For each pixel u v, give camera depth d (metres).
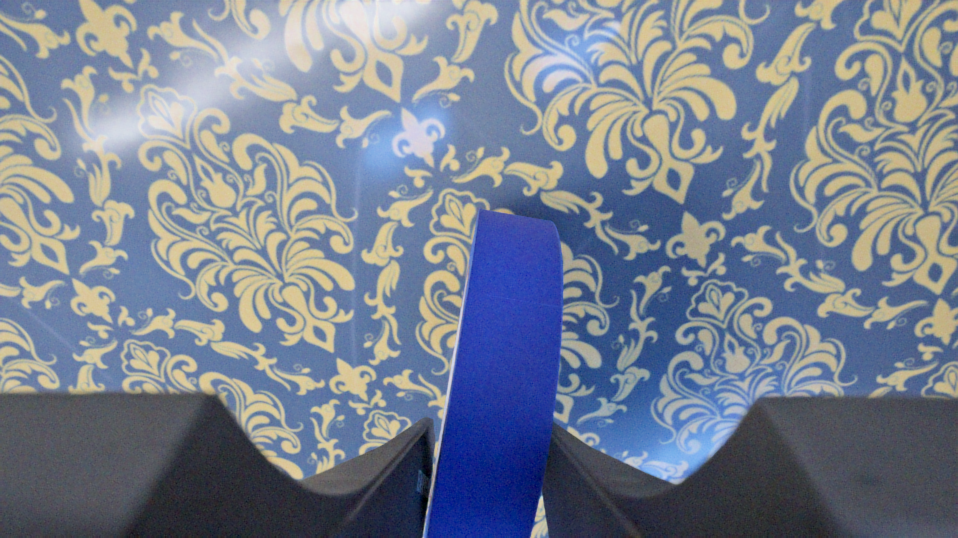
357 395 0.257
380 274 0.229
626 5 0.183
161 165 0.212
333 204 0.217
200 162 0.211
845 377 0.244
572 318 0.235
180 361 0.252
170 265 0.231
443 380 0.252
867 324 0.232
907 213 0.211
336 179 0.212
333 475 0.084
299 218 0.220
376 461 0.093
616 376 0.248
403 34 0.189
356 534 0.069
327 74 0.196
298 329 0.242
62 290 0.238
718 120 0.198
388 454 0.098
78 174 0.215
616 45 0.189
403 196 0.214
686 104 0.196
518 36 0.188
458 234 0.220
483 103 0.198
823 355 0.239
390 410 0.260
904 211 0.211
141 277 0.234
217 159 0.210
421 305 0.235
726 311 0.231
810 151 0.202
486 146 0.205
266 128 0.205
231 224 0.222
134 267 0.232
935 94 0.192
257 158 0.210
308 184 0.214
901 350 0.237
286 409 0.262
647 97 0.196
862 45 0.186
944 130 0.197
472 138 0.204
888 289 0.225
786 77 0.191
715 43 0.187
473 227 0.219
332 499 0.061
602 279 0.227
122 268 0.232
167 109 0.203
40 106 0.204
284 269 0.230
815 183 0.207
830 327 0.233
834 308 0.229
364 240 0.223
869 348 0.237
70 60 0.197
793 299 0.228
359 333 0.242
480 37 0.189
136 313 0.241
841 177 0.206
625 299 0.231
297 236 0.223
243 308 0.239
